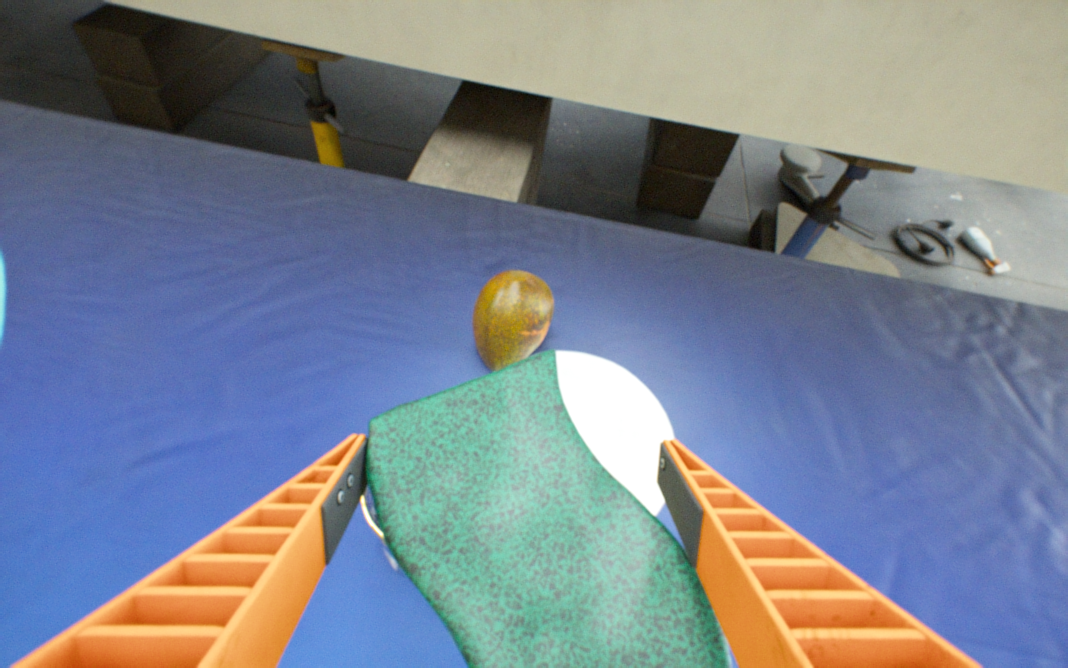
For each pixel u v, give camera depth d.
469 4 0.885
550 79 0.981
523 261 0.598
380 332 0.516
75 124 0.650
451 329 0.528
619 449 0.470
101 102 2.104
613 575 0.140
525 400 0.164
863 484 0.477
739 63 0.899
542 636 0.135
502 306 0.458
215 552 0.113
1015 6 0.774
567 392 0.499
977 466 0.503
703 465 0.151
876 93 0.909
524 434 0.160
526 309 0.460
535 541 0.145
